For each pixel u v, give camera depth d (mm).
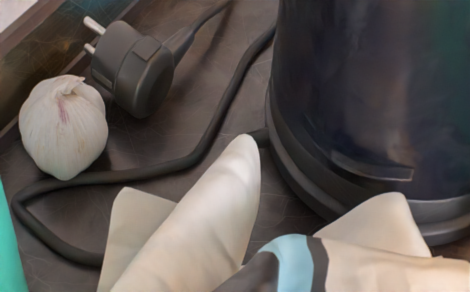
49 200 369
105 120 370
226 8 473
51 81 365
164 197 372
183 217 261
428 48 269
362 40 271
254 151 292
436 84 284
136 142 396
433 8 256
